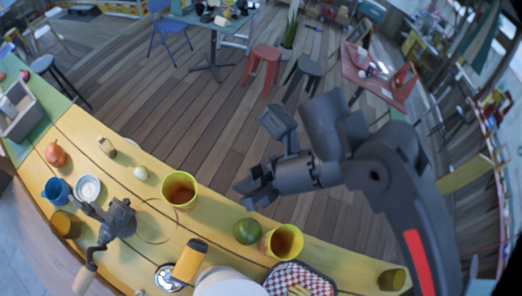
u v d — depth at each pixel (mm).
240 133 1773
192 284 384
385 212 124
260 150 1676
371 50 2994
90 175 520
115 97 2005
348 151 166
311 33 3024
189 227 473
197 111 1907
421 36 2277
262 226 474
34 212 402
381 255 1033
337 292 309
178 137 1736
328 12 3275
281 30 2969
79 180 509
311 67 1677
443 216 75
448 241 59
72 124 650
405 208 101
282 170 241
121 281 372
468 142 1106
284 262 382
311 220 1310
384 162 118
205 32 2795
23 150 570
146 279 384
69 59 2485
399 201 106
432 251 65
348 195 1407
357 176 146
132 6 3026
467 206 793
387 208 119
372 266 361
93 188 510
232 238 457
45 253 340
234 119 1861
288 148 250
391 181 114
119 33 2844
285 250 391
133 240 442
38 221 389
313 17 3485
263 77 2222
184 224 477
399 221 107
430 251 67
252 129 1800
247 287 218
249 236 399
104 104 1947
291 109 1953
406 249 95
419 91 2407
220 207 506
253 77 2213
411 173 96
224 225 477
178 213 494
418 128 1859
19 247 326
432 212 80
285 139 244
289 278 383
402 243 101
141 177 513
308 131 209
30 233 362
